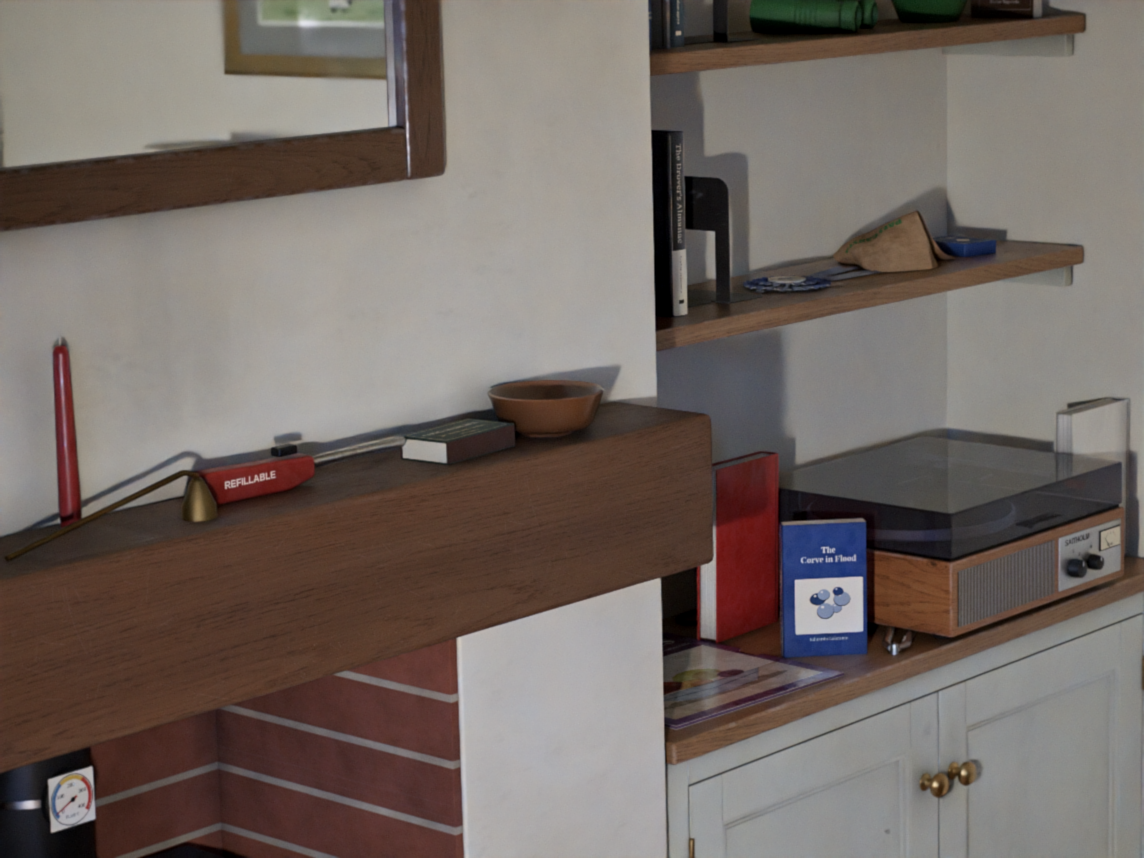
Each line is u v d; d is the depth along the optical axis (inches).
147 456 107.20
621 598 128.53
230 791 132.24
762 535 152.18
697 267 155.96
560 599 116.53
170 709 101.56
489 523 112.90
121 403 106.01
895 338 170.42
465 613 112.41
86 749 115.29
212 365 109.12
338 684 125.92
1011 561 151.33
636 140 126.06
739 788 137.98
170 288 107.19
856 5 149.67
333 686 126.17
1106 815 164.62
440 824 122.79
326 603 106.72
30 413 102.95
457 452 113.40
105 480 105.82
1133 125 163.38
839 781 144.41
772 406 162.21
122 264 105.37
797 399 163.88
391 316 115.95
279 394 111.83
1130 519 167.56
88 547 100.12
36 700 97.07
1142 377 165.53
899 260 157.31
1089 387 168.07
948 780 151.43
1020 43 165.87
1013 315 170.92
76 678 98.25
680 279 142.54
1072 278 167.72
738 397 159.82
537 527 115.04
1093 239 166.34
